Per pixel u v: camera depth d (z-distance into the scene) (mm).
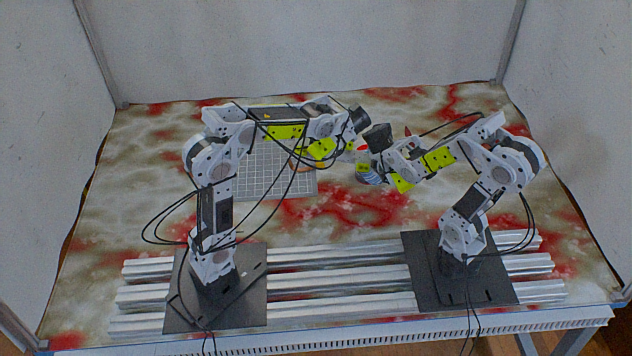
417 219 1322
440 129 1586
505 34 1641
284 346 1088
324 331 1101
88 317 1133
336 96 1725
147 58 1593
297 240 1279
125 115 1671
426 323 1110
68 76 1374
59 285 1196
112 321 1081
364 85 1747
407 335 1106
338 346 1111
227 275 1068
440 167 969
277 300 1155
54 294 1178
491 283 1112
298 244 1270
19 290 1054
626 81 1114
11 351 1868
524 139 861
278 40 1592
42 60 1232
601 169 1230
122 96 1701
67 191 1313
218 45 1588
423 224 1309
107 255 1257
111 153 1534
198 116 1659
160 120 1647
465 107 1666
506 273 1142
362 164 1212
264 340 1088
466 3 1549
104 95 1601
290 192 1398
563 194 1376
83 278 1209
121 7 1464
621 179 1145
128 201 1389
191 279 1135
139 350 1077
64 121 1320
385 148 1109
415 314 1119
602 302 1135
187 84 1678
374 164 1186
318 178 1439
